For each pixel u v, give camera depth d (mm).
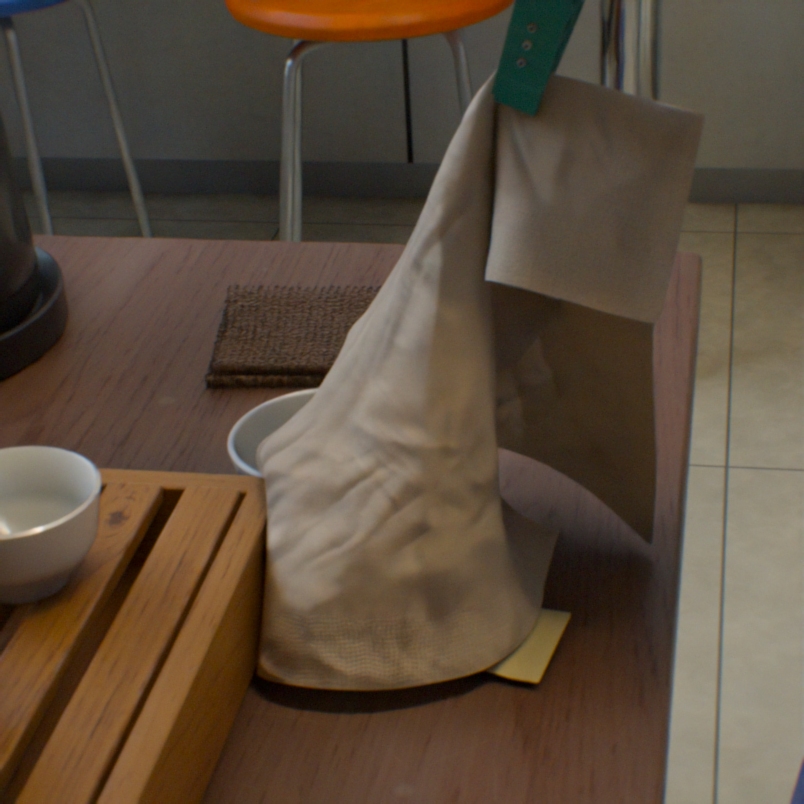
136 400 859
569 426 725
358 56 2389
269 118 2454
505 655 650
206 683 593
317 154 2467
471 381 619
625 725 625
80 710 563
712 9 2276
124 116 2490
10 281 890
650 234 601
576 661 659
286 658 638
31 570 598
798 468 1781
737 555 1649
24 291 903
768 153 2353
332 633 631
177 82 2452
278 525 647
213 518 661
